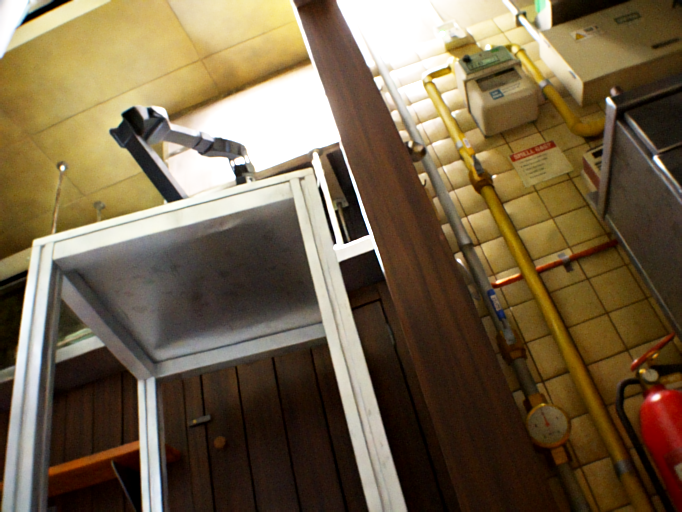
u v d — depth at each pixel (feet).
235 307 3.797
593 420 3.610
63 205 9.579
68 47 7.422
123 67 7.868
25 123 8.154
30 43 7.233
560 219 4.714
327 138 7.361
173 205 3.005
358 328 4.594
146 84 8.173
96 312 3.321
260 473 4.129
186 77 8.245
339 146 7.360
